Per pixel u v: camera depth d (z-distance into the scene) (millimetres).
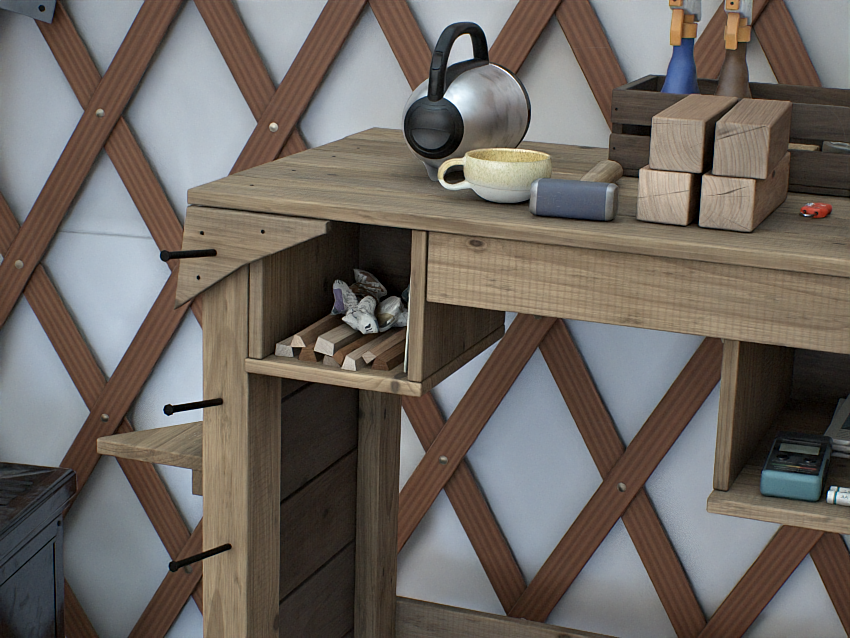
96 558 3155
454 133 2145
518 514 2903
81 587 3176
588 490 2846
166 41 2895
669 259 1907
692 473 2769
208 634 2238
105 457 3103
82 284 3029
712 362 2676
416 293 2022
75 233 3009
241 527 2184
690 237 1913
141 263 2997
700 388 2694
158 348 2987
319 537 2512
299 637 2487
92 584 3169
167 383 3042
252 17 2847
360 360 2098
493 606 2957
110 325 3037
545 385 2834
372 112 2828
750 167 1924
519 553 2918
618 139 2260
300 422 2400
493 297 1992
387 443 2617
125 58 2875
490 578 2918
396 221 2004
